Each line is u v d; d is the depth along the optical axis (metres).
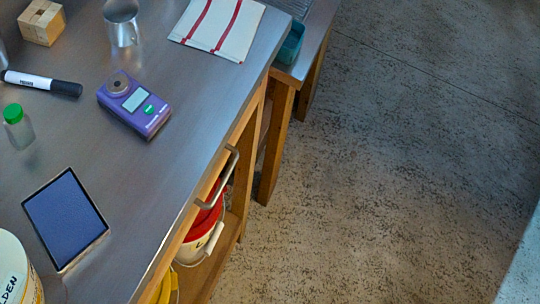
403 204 1.660
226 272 1.448
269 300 1.407
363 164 1.752
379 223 1.604
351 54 2.127
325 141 1.802
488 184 1.749
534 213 1.688
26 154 0.680
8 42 0.817
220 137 0.732
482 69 2.147
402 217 1.627
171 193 0.663
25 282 0.490
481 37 2.293
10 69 0.779
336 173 1.715
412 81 2.055
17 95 0.746
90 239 0.599
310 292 1.434
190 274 1.284
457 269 1.526
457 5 2.441
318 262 1.496
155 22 0.885
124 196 0.653
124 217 0.634
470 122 1.935
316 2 1.368
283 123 1.324
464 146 1.852
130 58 0.821
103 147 0.700
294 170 1.706
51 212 0.616
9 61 0.790
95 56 0.816
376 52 2.151
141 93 0.737
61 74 0.782
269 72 1.205
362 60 2.109
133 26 0.800
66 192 0.636
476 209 1.675
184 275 1.281
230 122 0.753
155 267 0.620
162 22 0.887
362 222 1.600
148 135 0.701
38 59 0.799
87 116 0.733
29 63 0.791
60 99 0.749
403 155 1.796
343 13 2.309
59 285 0.571
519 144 1.886
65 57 0.807
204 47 0.851
